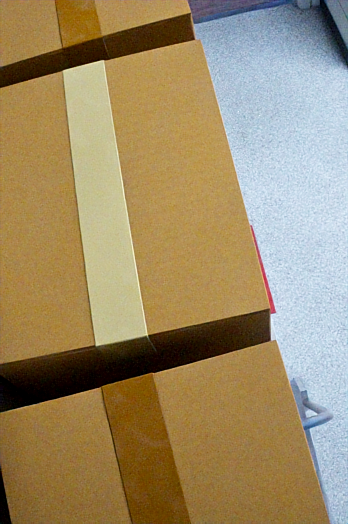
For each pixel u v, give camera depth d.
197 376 0.576
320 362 2.660
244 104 3.187
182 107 0.687
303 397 1.940
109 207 0.651
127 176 0.663
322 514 0.516
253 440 0.548
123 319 0.605
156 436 0.560
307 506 0.521
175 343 0.629
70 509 0.546
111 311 0.610
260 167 3.040
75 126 0.695
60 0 0.776
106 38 0.747
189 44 0.719
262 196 2.981
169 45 0.780
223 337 0.639
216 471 0.543
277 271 2.836
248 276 0.605
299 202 2.945
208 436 0.555
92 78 0.718
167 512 0.534
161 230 0.635
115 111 0.697
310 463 0.534
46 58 0.753
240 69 3.273
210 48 3.353
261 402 0.560
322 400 2.600
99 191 0.660
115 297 0.614
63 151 0.686
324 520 0.514
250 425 0.554
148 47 0.775
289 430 0.547
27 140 0.699
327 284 2.782
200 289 0.607
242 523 0.523
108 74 0.718
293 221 2.914
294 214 2.926
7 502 0.555
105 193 0.658
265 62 3.271
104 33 0.744
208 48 3.354
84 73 0.723
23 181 0.679
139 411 0.571
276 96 3.181
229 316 0.593
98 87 0.712
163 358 0.665
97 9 0.761
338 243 2.845
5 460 0.569
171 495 0.539
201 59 0.709
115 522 0.537
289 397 0.558
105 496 0.546
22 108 0.717
